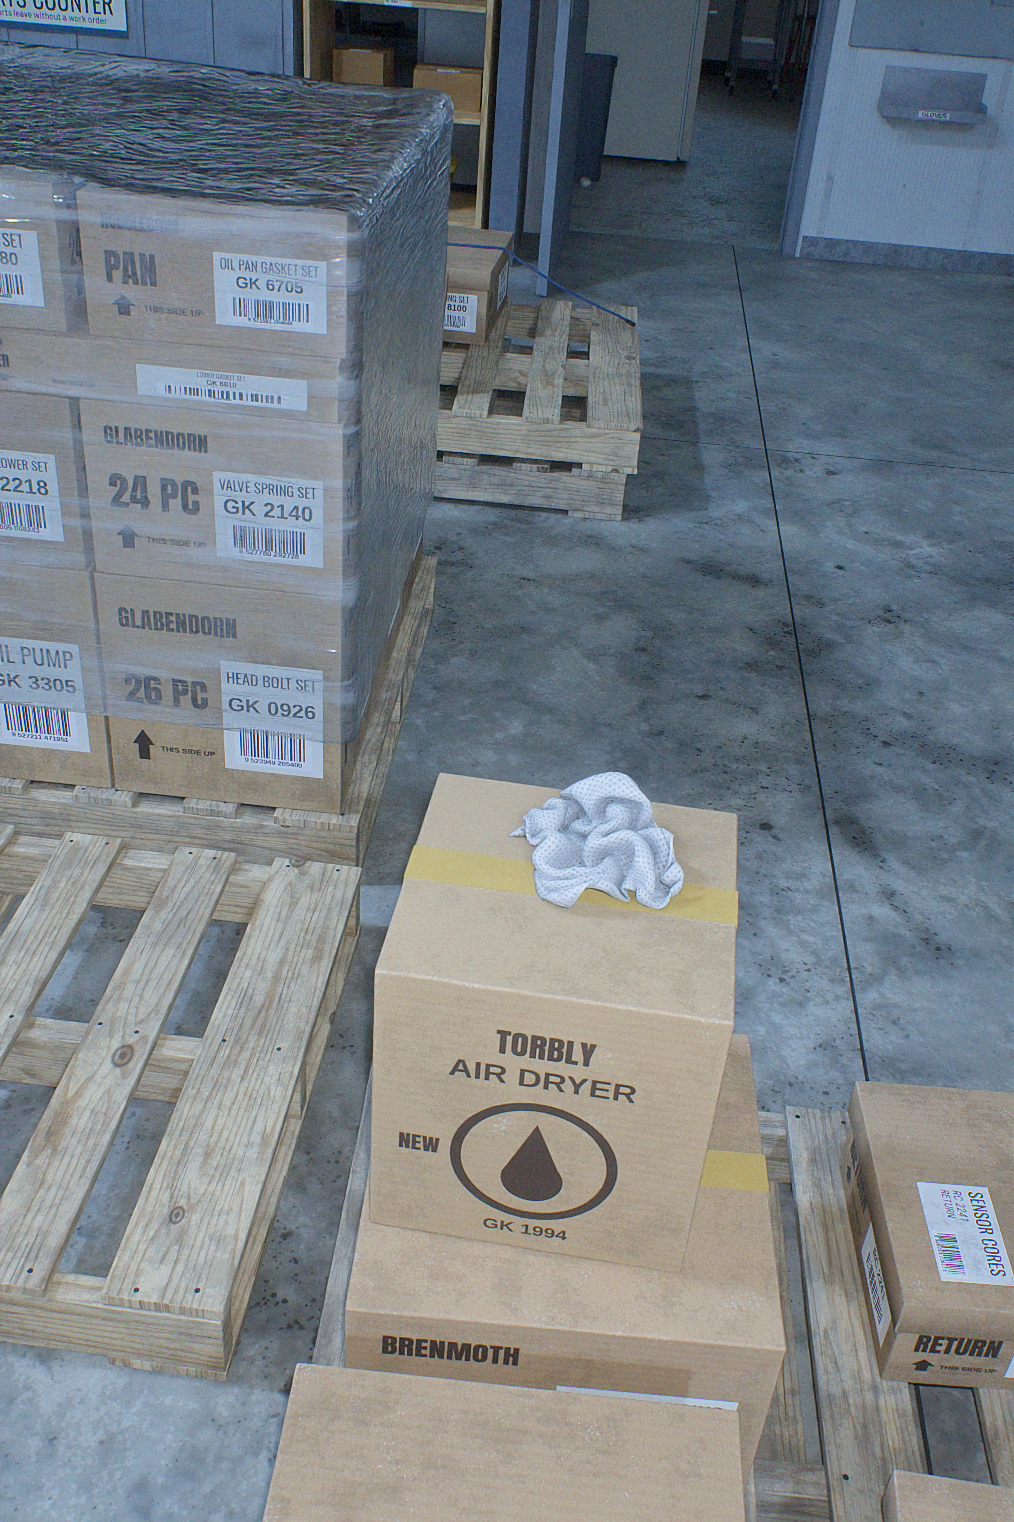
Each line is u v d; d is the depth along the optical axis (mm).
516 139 5424
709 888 1316
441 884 1296
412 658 3039
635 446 3619
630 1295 1330
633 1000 1187
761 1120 1901
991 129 5761
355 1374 1208
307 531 2097
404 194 2358
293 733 2291
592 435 3611
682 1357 1309
